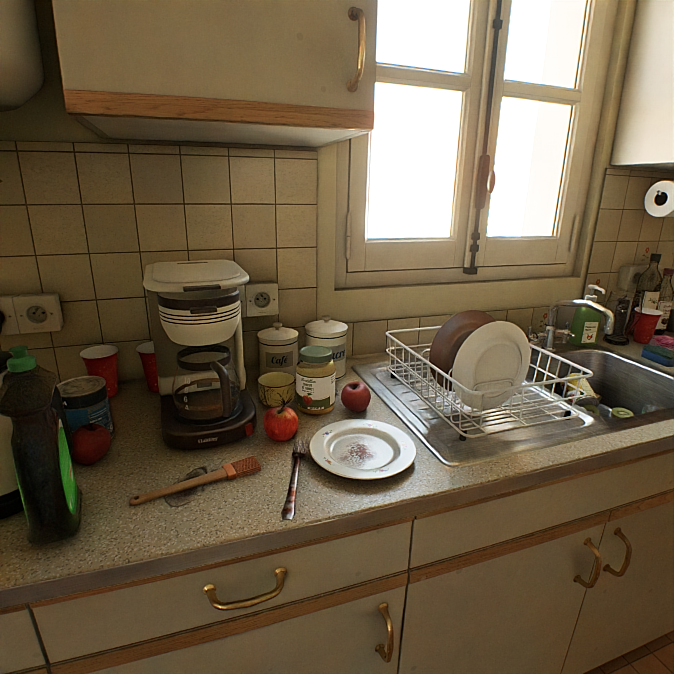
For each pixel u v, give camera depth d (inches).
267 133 32.58
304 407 36.44
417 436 33.41
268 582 26.55
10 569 20.80
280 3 26.12
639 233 58.20
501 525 32.17
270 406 37.20
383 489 27.44
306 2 26.56
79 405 29.89
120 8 23.67
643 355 50.88
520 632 37.82
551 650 40.75
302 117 28.43
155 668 25.81
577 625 40.87
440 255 50.83
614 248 57.51
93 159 35.68
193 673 26.91
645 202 53.86
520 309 55.35
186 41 25.18
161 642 25.15
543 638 39.50
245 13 25.70
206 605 25.57
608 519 36.64
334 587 28.52
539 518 33.45
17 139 33.92
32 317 36.85
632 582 41.86
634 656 50.88
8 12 22.47
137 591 23.73
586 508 35.16
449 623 33.91
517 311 55.28
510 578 34.69
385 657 30.63
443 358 37.09
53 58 33.08
